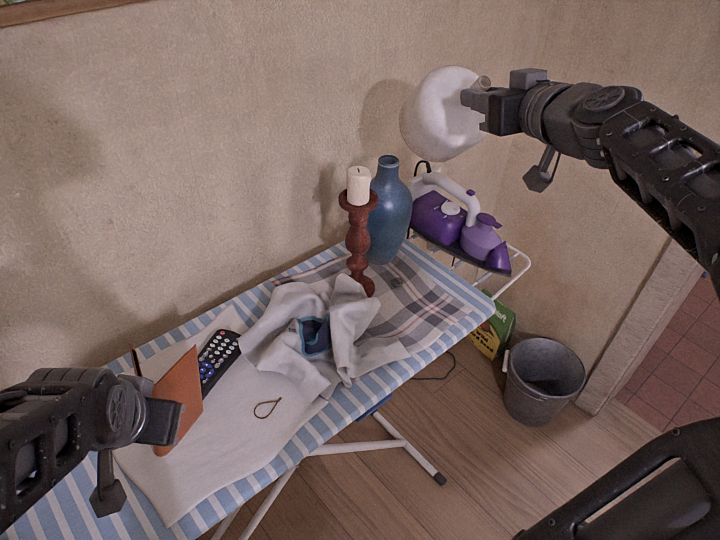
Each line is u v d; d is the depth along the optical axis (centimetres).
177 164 86.4
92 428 38.2
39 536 68.2
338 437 176.4
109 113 74.1
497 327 191.4
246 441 79.8
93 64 69.0
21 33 61.5
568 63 136.9
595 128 48.4
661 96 122.8
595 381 177.4
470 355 204.9
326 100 100.9
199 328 96.3
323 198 116.5
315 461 169.7
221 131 88.6
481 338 201.8
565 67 138.1
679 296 145.2
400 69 110.1
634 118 45.4
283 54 88.4
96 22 66.4
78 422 35.9
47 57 64.8
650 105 45.6
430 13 106.8
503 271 111.3
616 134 45.3
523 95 59.3
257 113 91.6
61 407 33.3
